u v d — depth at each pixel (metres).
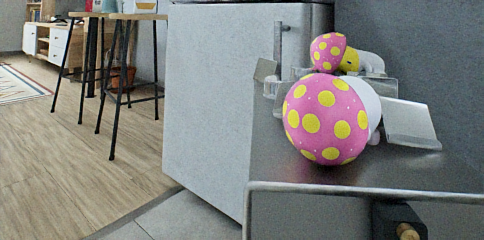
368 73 0.426
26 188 0.996
